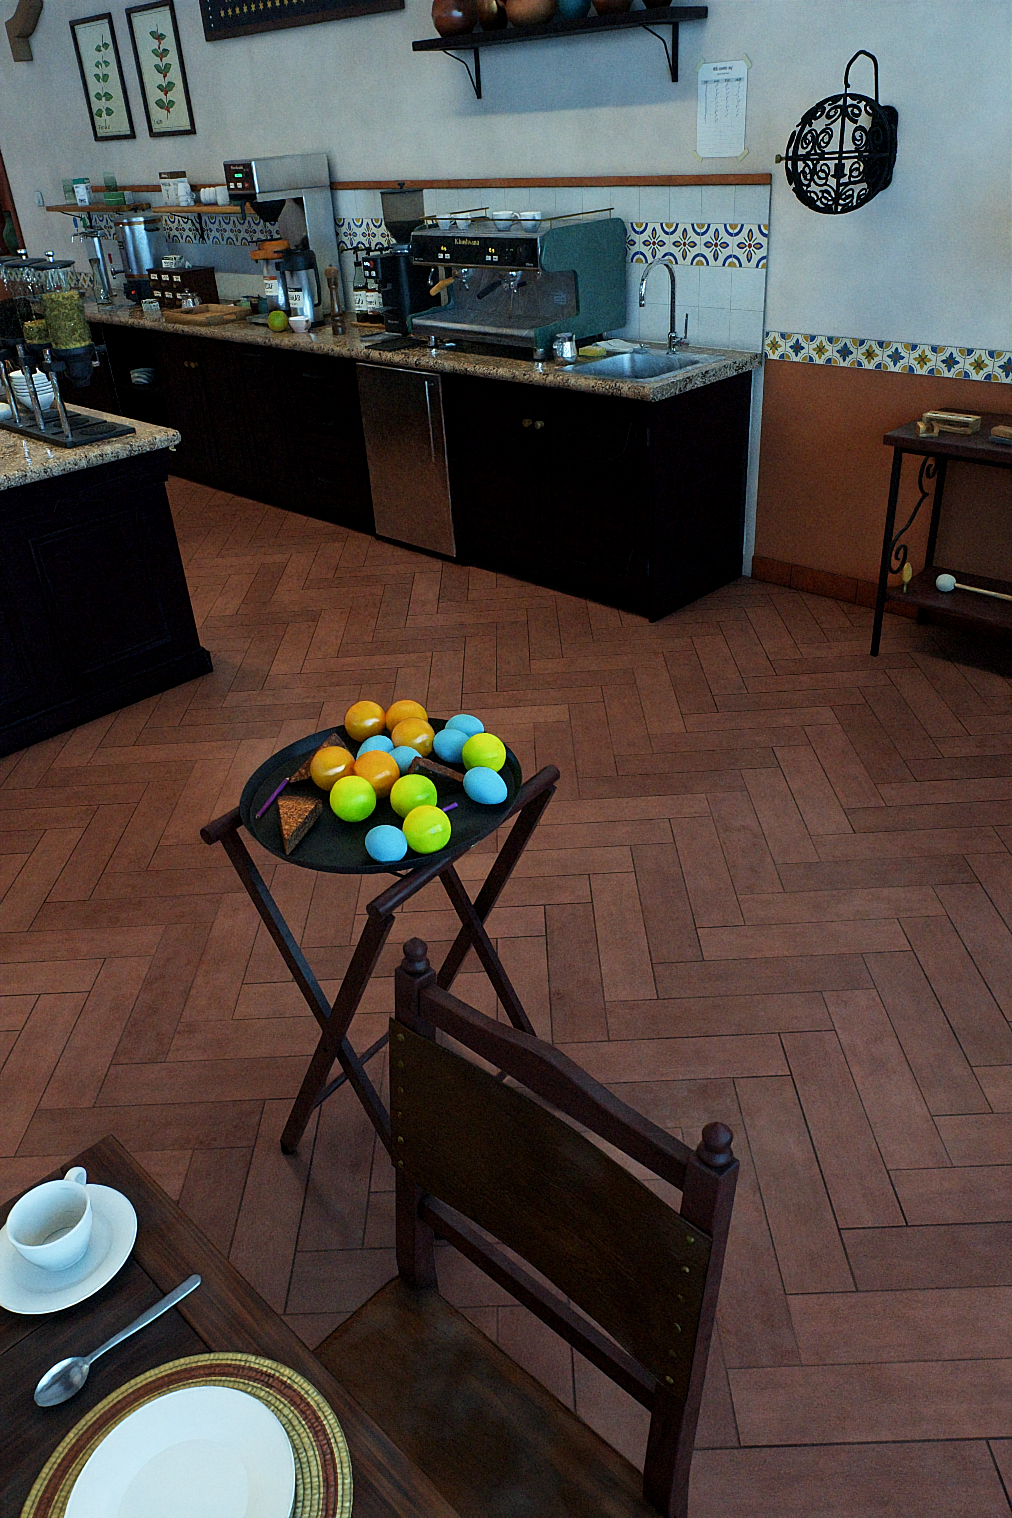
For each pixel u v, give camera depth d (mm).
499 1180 1273
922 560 4176
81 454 3614
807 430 4297
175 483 6624
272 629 4608
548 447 4398
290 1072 2448
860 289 3930
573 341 4311
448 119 4933
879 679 3872
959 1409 1738
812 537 4472
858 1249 1988
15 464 3548
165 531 3978
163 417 7084
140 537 3906
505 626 4479
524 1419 1313
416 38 4878
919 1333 1848
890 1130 2208
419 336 5109
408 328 4819
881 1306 1893
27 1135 2342
